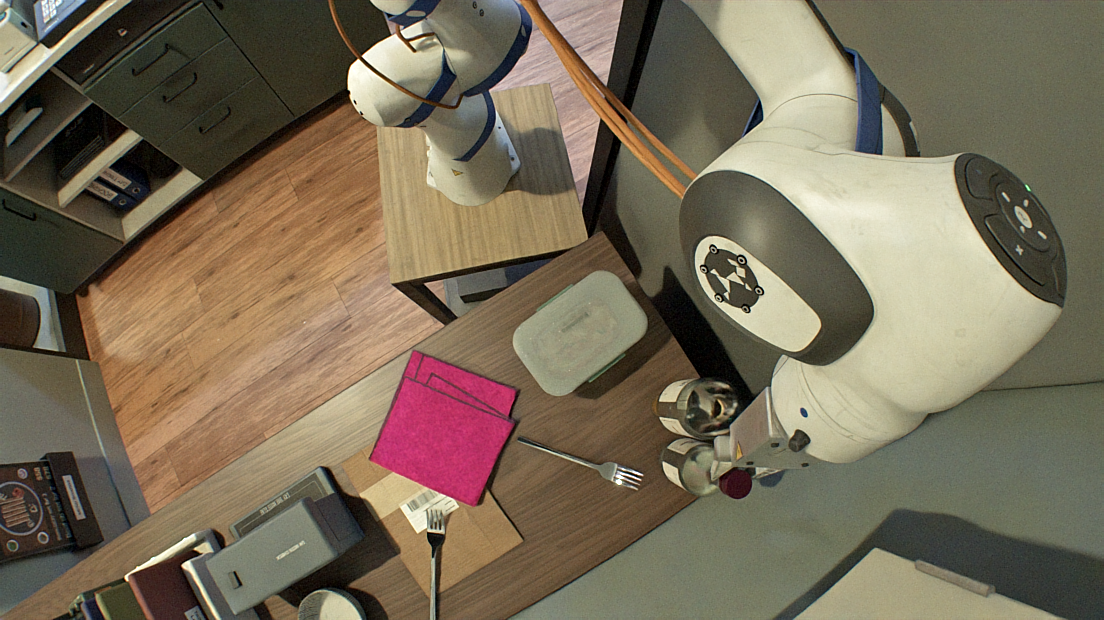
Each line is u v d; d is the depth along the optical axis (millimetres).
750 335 213
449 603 585
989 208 121
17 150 928
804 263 171
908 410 177
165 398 1464
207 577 520
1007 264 114
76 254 1314
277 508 592
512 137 893
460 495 603
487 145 721
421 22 506
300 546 501
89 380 1386
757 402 316
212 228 1604
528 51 1769
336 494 601
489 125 675
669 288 987
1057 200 208
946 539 241
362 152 1668
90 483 1174
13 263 1106
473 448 621
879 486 358
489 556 596
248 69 1251
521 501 618
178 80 1106
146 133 1171
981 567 197
